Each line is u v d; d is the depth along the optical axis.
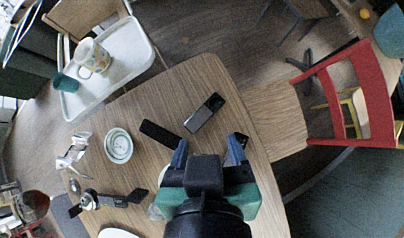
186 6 1.109
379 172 0.349
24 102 1.439
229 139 0.146
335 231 0.350
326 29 0.906
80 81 0.345
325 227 0.421
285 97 0.543
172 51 1.096
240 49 1.026
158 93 0.305
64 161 0.242
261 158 0.271
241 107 0.282
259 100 0.558
